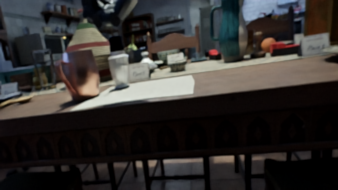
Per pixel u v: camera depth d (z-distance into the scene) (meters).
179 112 0.362
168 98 0.367
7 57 2.428
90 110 0.391
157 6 5.767
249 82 0.384
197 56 1.002
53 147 0.491
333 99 0.315
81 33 0.742
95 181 1.109
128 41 5.934
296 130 0.391
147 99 0.387
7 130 0.436
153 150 0.448
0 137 0.513
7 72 1.752
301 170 0.588
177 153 0.438
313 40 0.556
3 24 2.329
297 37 0.792
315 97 0.319
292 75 0.382
